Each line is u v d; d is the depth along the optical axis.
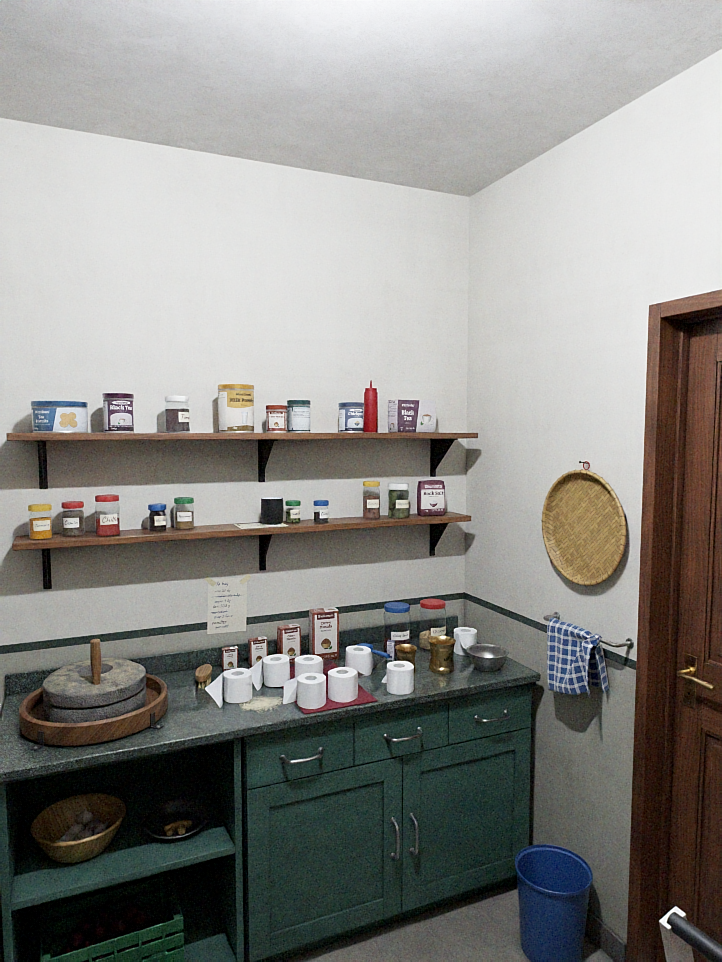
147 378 2.340
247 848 2.039
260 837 2.050
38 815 2.033
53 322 2.206
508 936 2.281
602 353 2.146
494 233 2.658
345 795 2.169
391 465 2.756
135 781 2.406
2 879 1.769
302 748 2.086
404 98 1.982
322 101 2.000
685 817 2.036
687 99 1.827
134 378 2.322
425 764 2.277
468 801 2.372
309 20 1.607
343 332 2.626
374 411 2.601
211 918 2.244
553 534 2.381
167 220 2.328
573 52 1.743
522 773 2.453
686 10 1.570
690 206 1.829
